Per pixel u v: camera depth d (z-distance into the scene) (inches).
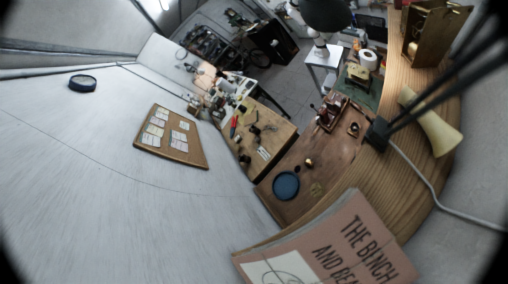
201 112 58.07
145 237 4.70
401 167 2.82
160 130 22.56
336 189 6.78
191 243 8.45
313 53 40.55
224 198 20.81
